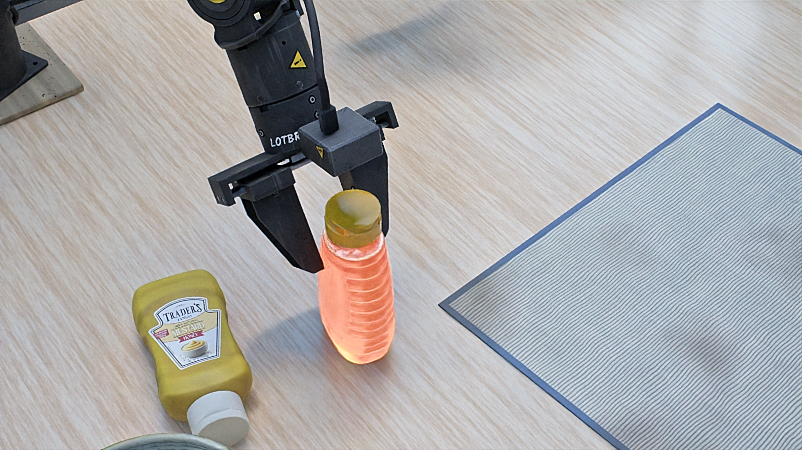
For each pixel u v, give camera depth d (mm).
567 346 908
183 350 852
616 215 1013
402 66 1168
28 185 1042
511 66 1168
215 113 1114
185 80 1151
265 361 900
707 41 1201
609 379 885
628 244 987
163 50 1187
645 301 941
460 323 927
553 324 924
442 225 1006
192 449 704
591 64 1171
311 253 844
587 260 974
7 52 1099
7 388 880
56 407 867
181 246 988
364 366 896
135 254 981
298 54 803
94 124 1103
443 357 903
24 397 874
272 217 825
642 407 866
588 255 978
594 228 1001
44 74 1144
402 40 1199
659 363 896
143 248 986
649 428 853
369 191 861
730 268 968
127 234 998
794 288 952
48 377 887
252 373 891
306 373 891
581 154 1073
